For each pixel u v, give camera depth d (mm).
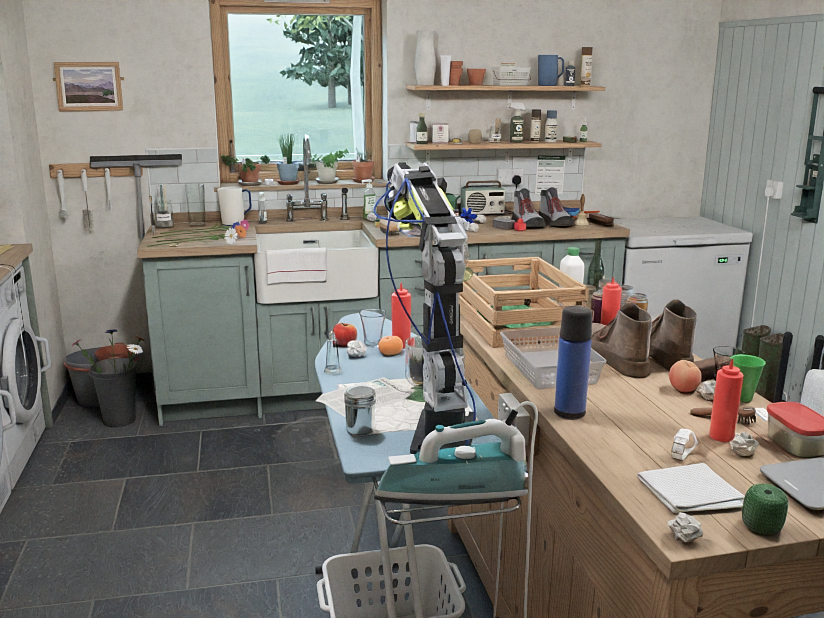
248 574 2644
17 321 3238
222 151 4124
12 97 3358
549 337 2331
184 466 3363
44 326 3696
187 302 3583
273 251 3564
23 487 3177
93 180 3875
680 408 1889
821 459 1600
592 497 1638
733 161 4319
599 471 1590
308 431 3703
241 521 2957
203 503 3078
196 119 3898
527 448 1968
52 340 3831
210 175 3993
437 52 4061
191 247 3472
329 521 2964
